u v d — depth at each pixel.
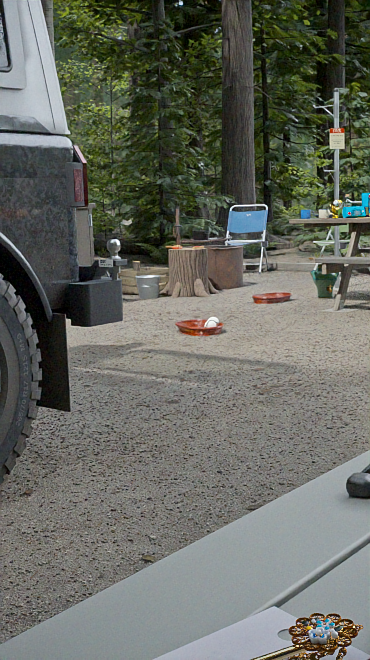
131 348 5.319
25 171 2.687
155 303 7.782
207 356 4.947
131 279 8.591
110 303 2.882
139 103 13.043
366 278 9.556
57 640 0.330
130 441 3.194
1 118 2.631
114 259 2.886
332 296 7.767
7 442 2.508
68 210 2.842
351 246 6.930
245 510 2.433
